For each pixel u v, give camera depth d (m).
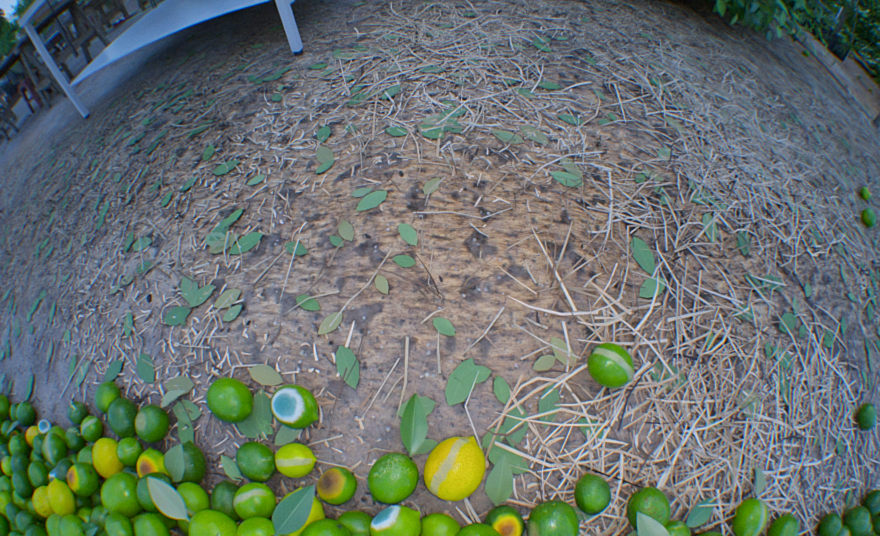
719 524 0.338
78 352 0.512
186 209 0.657
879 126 0.978
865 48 1.907
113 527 0.258
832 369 0.425
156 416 0.418
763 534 0.320
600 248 0.565
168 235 0.635
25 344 0.518
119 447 0.370
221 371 0.496
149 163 0.762
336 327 0.528
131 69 1.235
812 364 0.436
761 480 0.351
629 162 0.668
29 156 1.072
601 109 0.752
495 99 0.759
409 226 0.603
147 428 0.401
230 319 0.536
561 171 0.655
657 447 0.422
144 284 0.581
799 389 0.419
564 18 1.026
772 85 0.937
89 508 0.320
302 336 0.523
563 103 0.758
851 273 0.522
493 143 0.694
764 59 1.059
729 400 0.425
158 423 0.416
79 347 0.518
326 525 0.324
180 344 0.511
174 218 0.656
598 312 0.522
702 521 0.342
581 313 0.507
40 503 0.248
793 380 0.431
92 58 1.827
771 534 0.300
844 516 0.271
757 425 0.408
